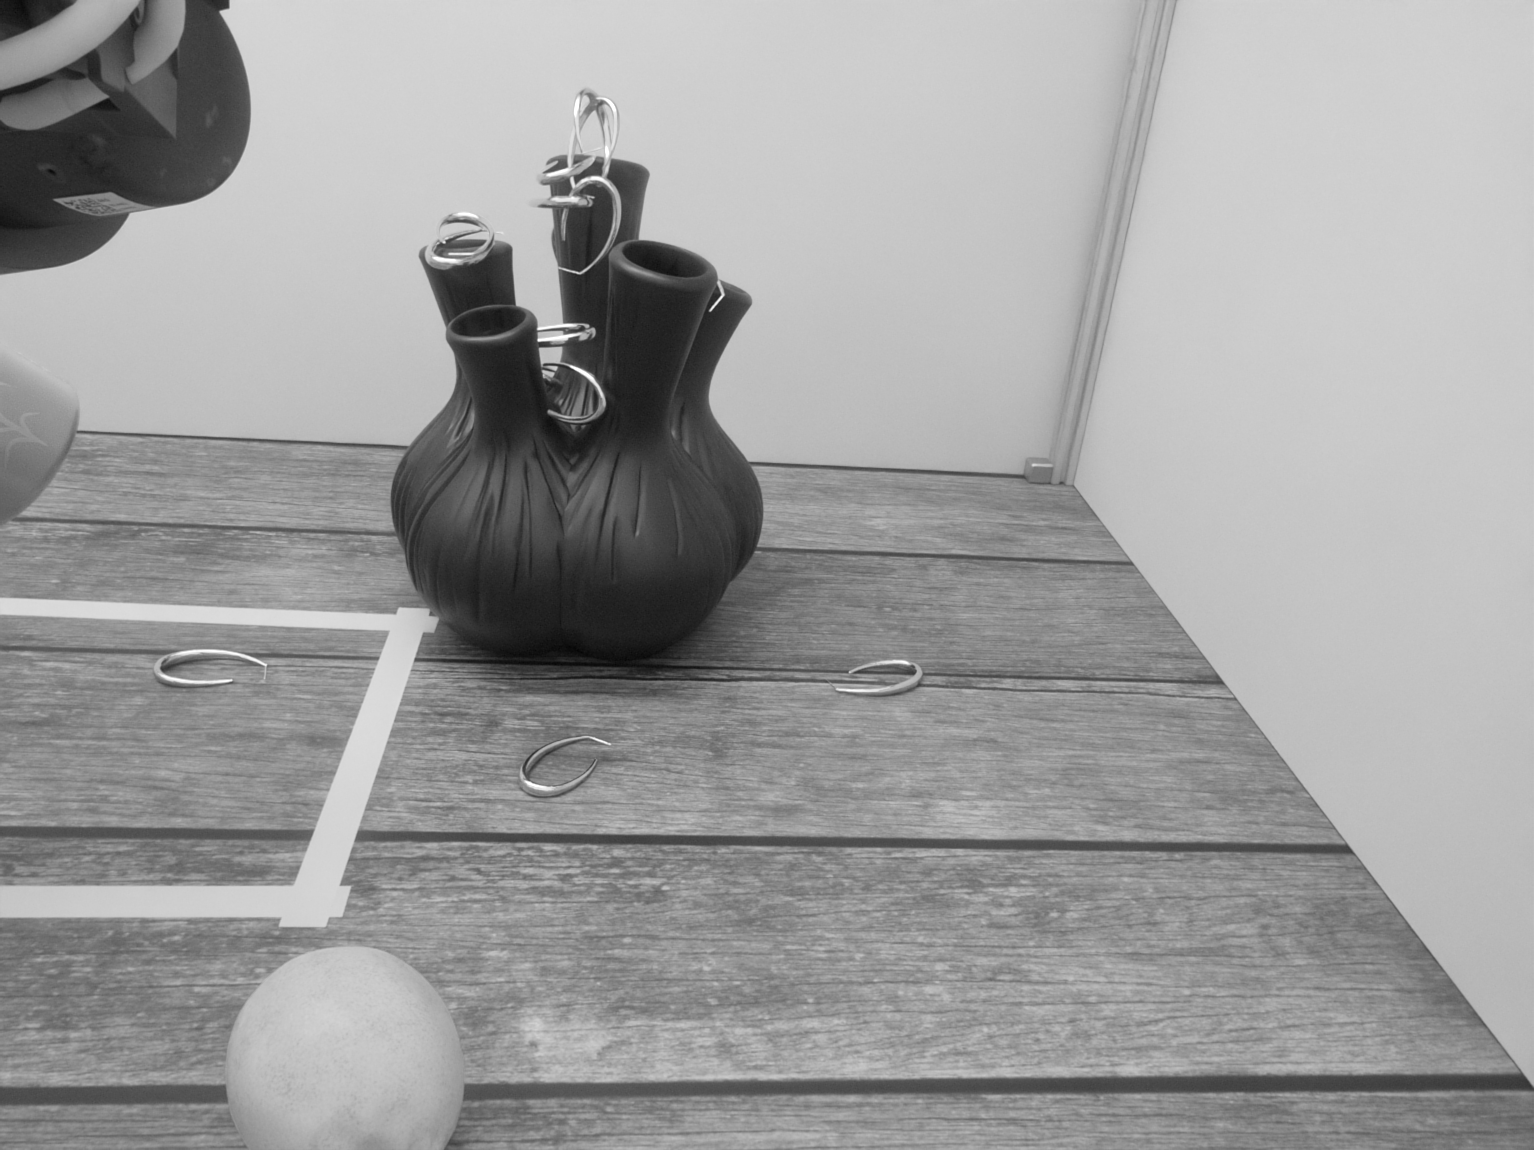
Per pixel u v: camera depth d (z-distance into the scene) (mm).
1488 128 566
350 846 588
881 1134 470
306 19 879
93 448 973
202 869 566
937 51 924
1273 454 744
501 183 941
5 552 813
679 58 912
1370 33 661
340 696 698
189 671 708
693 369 742
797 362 1025
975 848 626
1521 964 526
